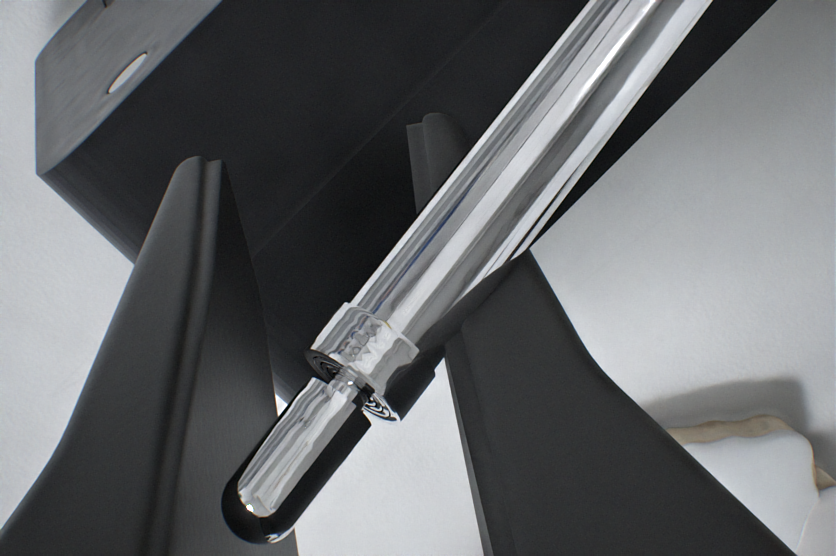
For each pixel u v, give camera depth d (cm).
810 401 21.2
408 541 20.5
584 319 20.2
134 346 8.6
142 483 7.7
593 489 7.2
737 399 21.0
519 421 7.6
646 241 20.1
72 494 7.7
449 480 20.3
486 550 8.8
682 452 7.3
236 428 9.2
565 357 8.0
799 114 20.1
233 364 9.4
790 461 20.4
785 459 20.4
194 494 8.0
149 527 7.5
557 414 7.6
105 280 18.7
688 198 20.0
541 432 7.5
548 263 19.8
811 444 21.4
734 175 20.1
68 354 18.8
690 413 20.9
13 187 18.1
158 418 8.1
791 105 20.0
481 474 7.4
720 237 20.3
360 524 20.2
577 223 19.8
